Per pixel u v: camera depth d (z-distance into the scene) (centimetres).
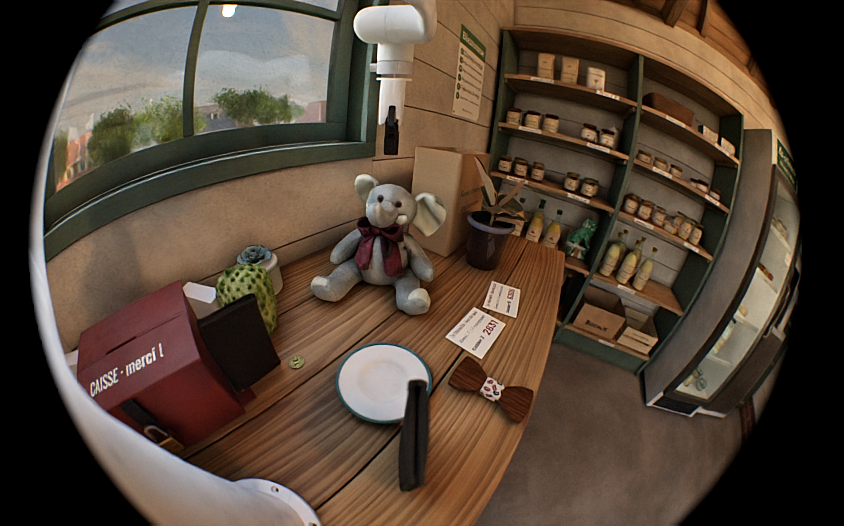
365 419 21.6
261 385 23.7
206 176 28.4
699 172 67.8
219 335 18.3
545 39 88.6
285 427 19.5
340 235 62.4
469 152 66.6
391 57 36.2
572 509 39.5
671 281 98.9
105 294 14.1
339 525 10.3
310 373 27.4
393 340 34.9
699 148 59.9
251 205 38.8
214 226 33.3
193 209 28.8
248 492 7.3
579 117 112.8
